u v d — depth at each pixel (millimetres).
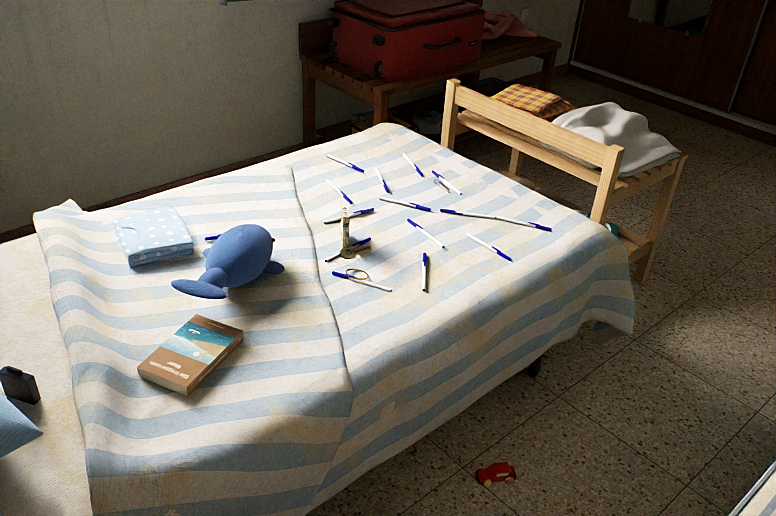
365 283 1585
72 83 2351
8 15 2131
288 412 1253
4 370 1224
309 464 1291
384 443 1468
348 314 1496
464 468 1781
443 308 1523
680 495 1749
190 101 2678
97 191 2590
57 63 2290
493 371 1665
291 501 1304
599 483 1765
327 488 1398
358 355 1384
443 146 2209
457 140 3092
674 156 2196
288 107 3005
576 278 1737
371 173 2038
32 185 2417
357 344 1413
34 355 1342
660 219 2350
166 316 1455
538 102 2325
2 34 2143
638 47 3912
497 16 3153
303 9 2830
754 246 2757
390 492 1708
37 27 2200
